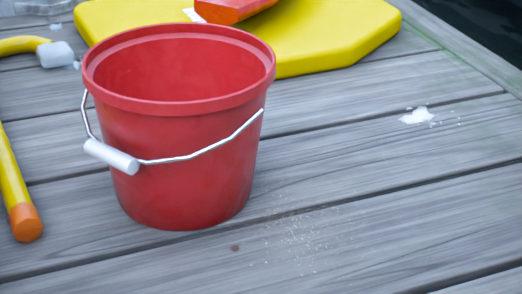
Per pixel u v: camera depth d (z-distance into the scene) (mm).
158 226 664
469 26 2279
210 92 744
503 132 825
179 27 732
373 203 708
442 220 687
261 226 675
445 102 889
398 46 1019
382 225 679
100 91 610
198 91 746
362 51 967
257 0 944
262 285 608
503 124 841
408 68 959
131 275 616
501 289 610
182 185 637
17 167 712
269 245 652
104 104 623
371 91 902
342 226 677
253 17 1016
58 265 629
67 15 1092
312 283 611
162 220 658
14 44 961
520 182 742
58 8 1090
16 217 643
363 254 644
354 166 761
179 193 642
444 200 714
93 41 953
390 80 929
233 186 663
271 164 762
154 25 725
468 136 817
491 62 981
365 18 1020
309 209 706
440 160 774
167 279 612
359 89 906
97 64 676
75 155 769
